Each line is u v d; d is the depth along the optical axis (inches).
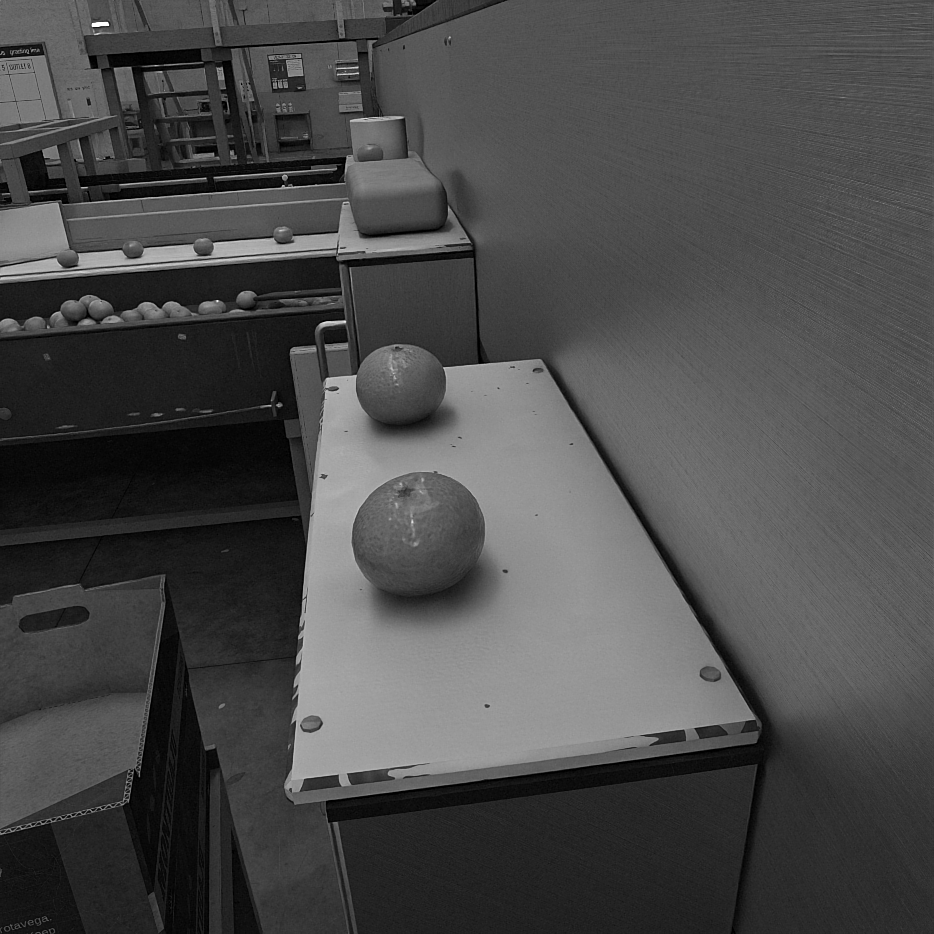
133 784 27.74
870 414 8.96
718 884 13.77
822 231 9.55
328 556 16.91
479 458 20.57
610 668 13.50
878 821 9.56
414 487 15.00
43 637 43.57
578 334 22.19
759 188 11.00
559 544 16.90
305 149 618.56
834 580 10.08
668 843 13.14
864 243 8.74
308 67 594.49
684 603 14.94
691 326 13.97
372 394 21.53
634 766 12.25
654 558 16.27
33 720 43.33
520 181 28.41
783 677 11.75
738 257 11.87
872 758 9.57
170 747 36.21
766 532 11.86
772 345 11.10
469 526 14.82
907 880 9.06
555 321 24.98
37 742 41.33
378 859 12.48
